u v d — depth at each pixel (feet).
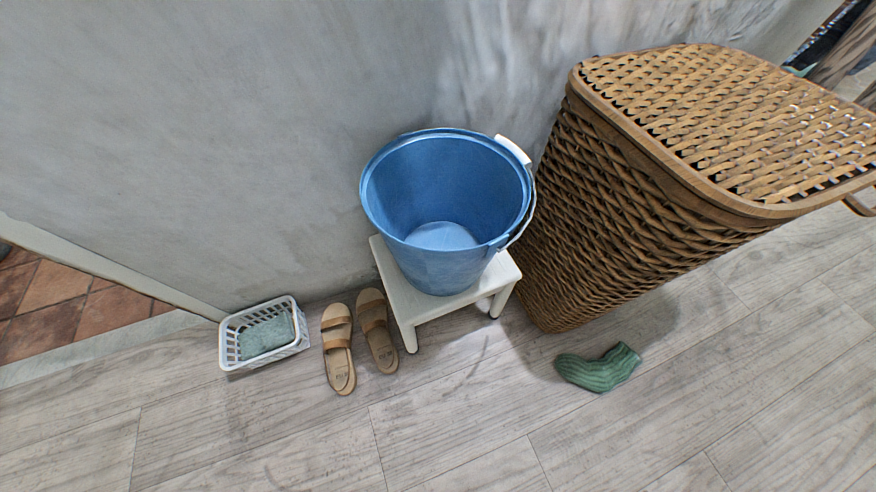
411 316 1.553
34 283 2.687
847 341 2.234
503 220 1.390
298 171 1.332
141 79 0.807
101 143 0.903
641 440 1.910
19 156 0.836
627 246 1.195
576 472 1.825
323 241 1.870
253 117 1.040
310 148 1.252
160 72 0.812
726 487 1.741
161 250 1.401
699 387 2.083
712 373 2.135
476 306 2.500
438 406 2.074
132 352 2.296
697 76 1.128
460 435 1.967
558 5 1.082
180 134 0.984
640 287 1.361
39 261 2.845
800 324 2.329
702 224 0.857
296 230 1.680
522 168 1.179
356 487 1.805
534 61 1.273
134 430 1.977
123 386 2.146
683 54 1.245
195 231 1.388
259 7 0.777
